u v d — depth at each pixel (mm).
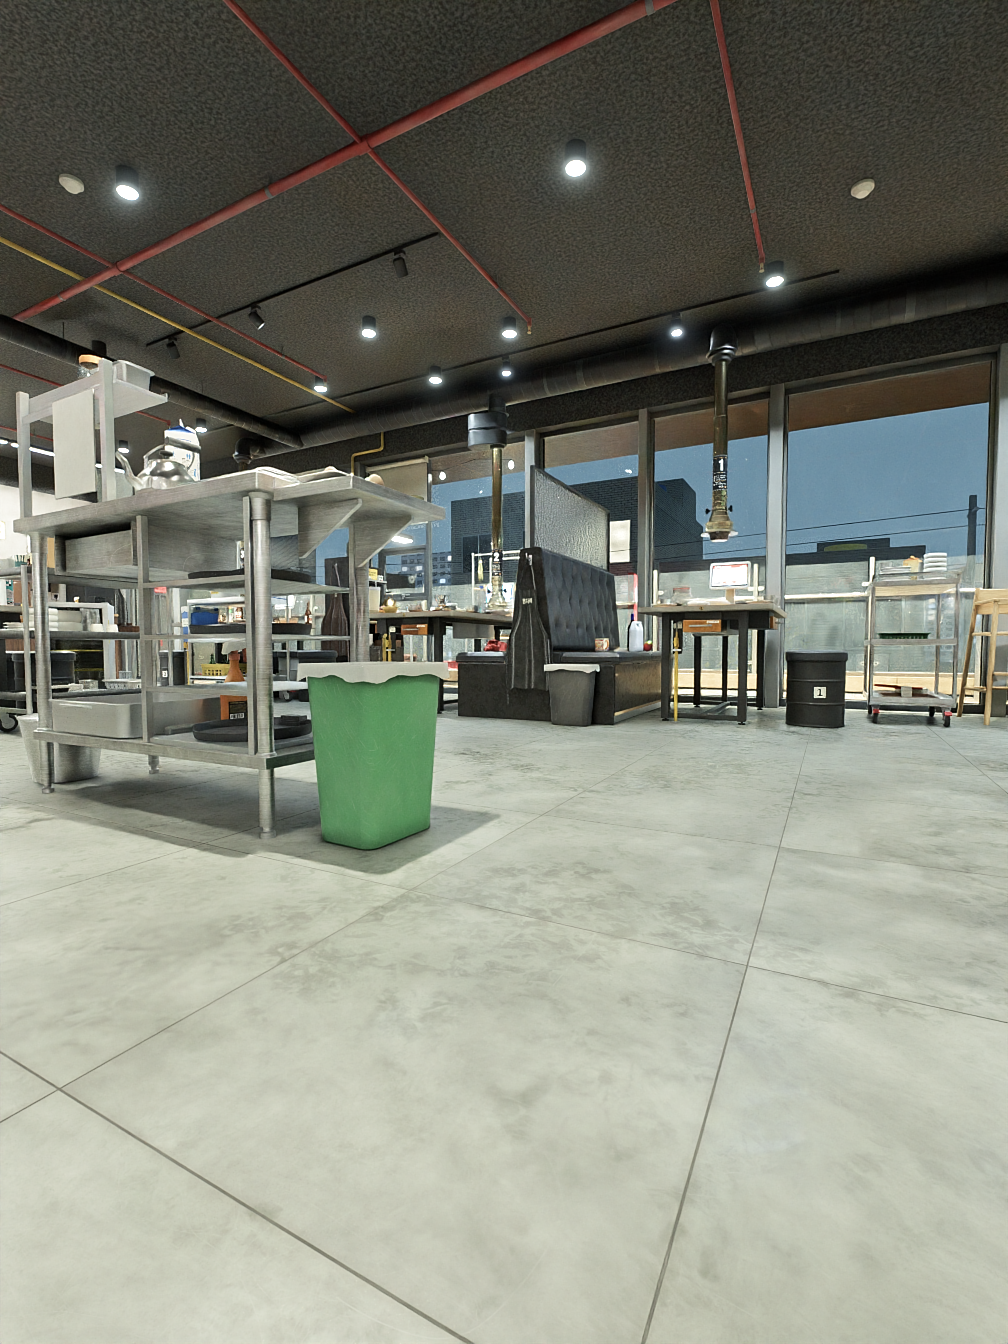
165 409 5973
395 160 2928
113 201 3185
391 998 801
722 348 4068
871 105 2622
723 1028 736
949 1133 573
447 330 4508
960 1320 411
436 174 3017
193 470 1797
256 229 3409
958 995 803
